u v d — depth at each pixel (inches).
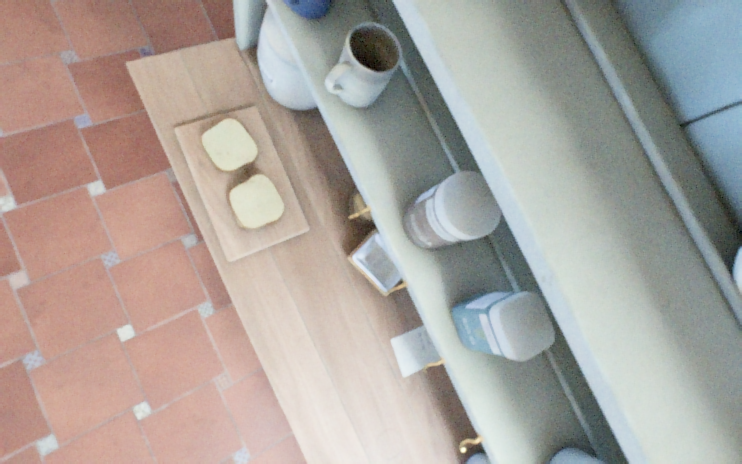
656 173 12.85
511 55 11.99
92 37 63.77
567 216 11.31
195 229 62.37
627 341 11.02
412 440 30.74
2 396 50.99
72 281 55.89
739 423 11.63
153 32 66.95
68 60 61.93
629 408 10.56
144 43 66.11
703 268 12.56
